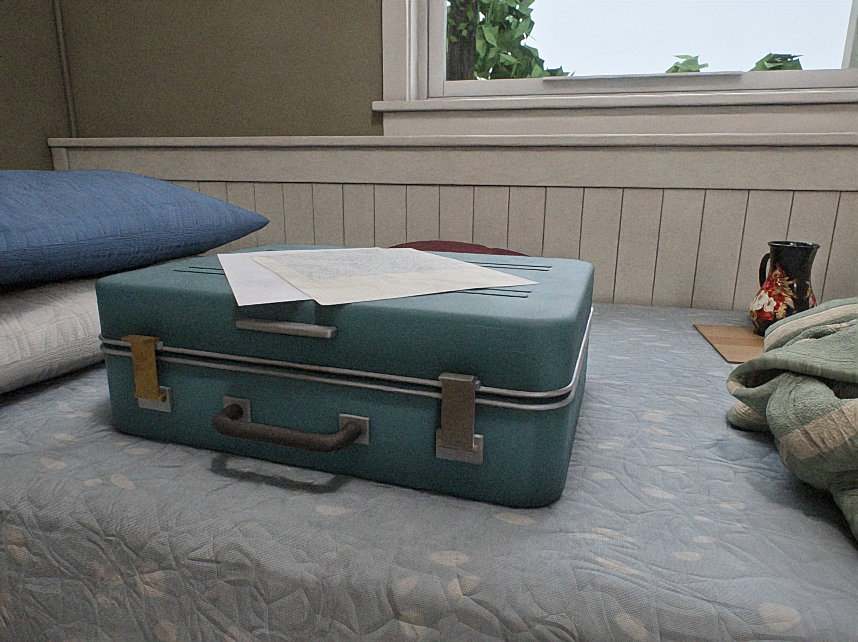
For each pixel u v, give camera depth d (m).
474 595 0.384
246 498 0.467
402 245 1.125
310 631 0.422
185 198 0.912
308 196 1.350
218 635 0.448
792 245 0.936
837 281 1.100
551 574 0.384
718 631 0.348
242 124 1.434
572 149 1.166
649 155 1.131
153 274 0.582
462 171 1.235
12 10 1.384
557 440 0.447
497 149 1.205
